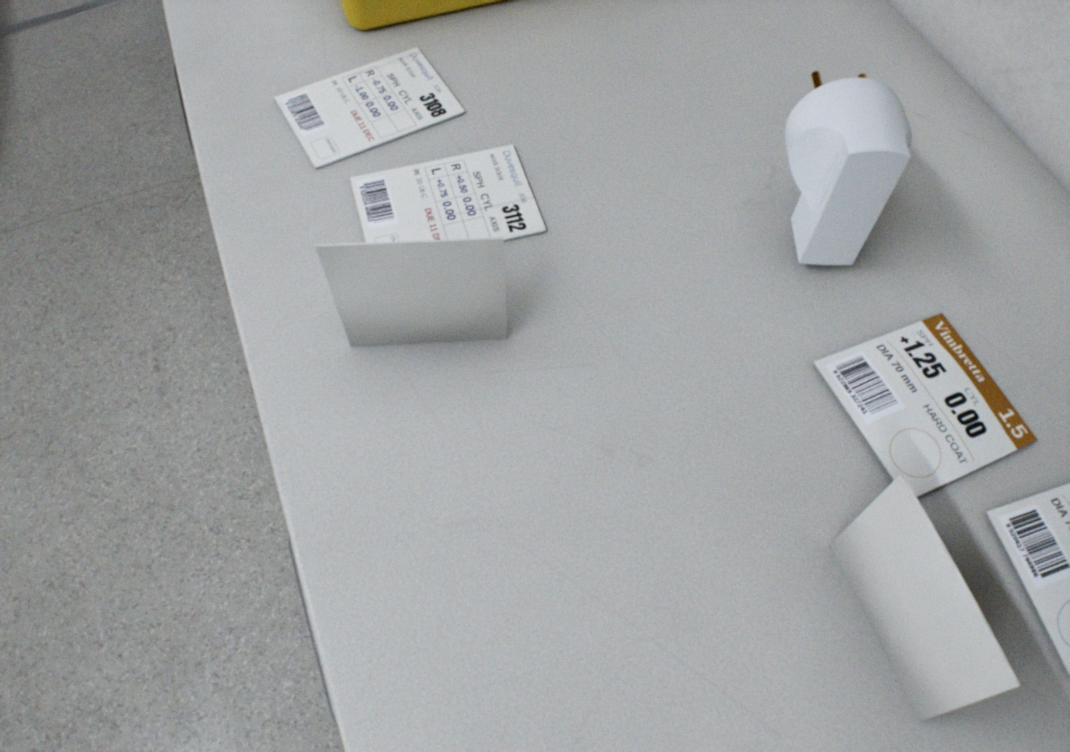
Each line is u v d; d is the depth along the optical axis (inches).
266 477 54.50
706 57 22.08
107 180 68.21
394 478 15.68
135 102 73.19
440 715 13.52
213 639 49.04
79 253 64.17
